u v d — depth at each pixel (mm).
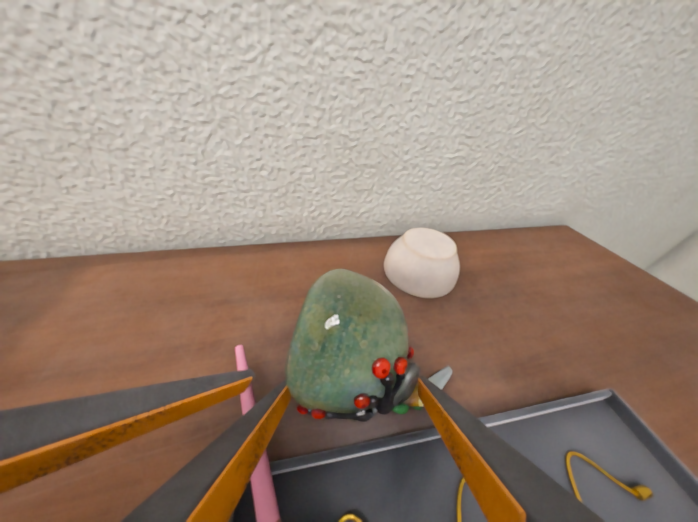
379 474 136
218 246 304
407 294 260
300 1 173
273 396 121
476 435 85
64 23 154
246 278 258
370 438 153
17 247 245
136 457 135
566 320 250
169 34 169
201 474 68
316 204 295
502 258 333
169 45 172
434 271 240
